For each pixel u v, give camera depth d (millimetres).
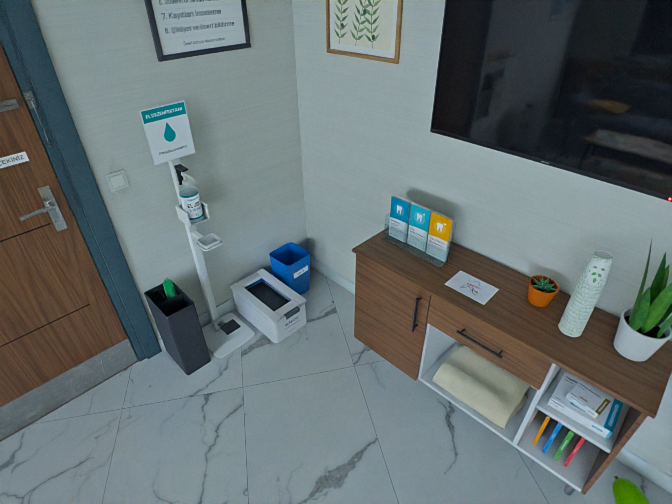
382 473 1721
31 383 1819
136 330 2101
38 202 1553
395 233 1905
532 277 1542
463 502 1618
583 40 1161
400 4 1571
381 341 2032
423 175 1874
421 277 1682
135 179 1797
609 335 1405
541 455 1635
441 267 1736
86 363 1984
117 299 1970
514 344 1435
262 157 2261
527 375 1451
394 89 1785
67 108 1481
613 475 1689
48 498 1626
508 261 1742
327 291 2701
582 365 1300
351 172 2214
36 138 1463
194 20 1688
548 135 1347
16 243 1553
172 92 1757
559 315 1490
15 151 1431
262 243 2535
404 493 1652
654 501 1595
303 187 2594
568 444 1671
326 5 1828
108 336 2015
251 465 1752
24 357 1750
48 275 1689
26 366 1772
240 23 1839
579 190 1409
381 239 1917
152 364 2207
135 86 1638
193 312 1989
